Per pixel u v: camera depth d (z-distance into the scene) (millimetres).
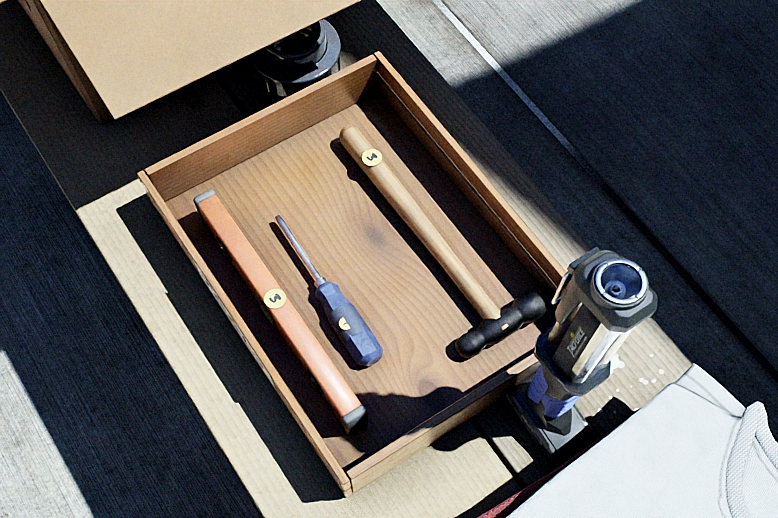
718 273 1470
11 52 1110
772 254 1486
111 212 1017
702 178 1546
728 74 1642
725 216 1515
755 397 1381
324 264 981
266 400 927
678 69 1645
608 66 1645
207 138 971
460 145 1063
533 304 931
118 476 1314
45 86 1089
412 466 900
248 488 889
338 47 1048
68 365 1385
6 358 1388
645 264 1475
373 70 1035
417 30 1674
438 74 1106
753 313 1440
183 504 1299
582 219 1508
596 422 922
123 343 1402
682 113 1603
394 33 1132
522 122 1590
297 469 897
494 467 901
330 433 901
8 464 1319
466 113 1082
